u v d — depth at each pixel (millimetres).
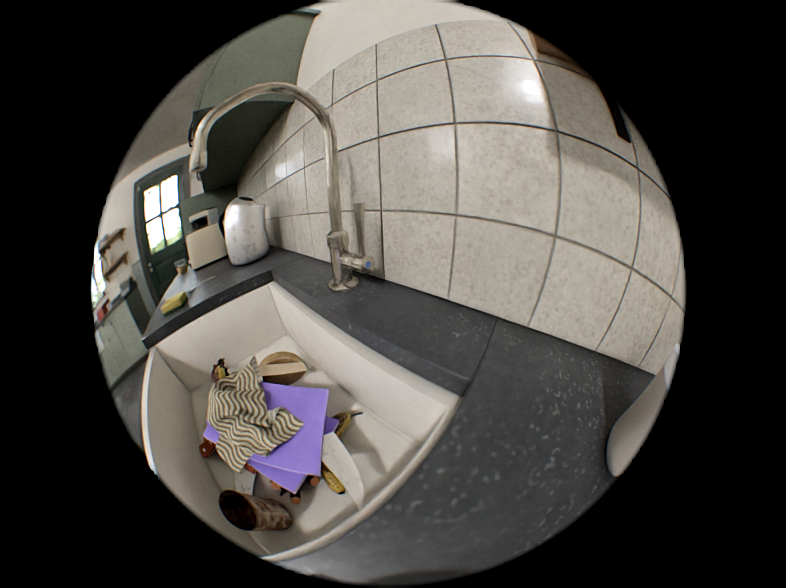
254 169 654
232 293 376
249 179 757
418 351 197
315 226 446
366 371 248
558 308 172
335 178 251
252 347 446
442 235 250
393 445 264
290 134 369
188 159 936
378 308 276
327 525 101
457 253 245
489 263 220
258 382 275
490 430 106
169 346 214
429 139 193
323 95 241
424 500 64
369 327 237
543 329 195
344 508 142
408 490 73
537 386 131
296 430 211
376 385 249
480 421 116
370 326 239
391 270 340
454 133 170
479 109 131
